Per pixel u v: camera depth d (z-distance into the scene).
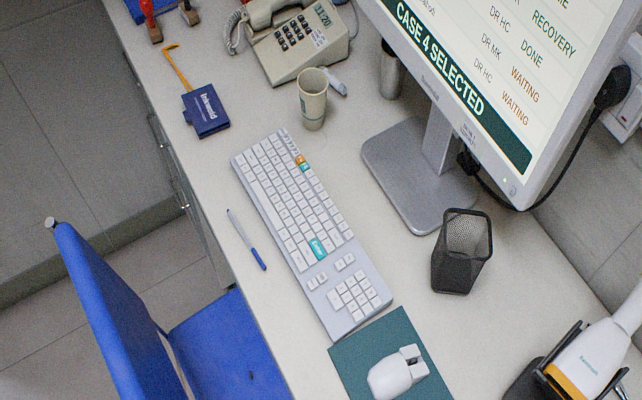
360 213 0.804
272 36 0.926
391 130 0.862
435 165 0.820
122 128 1.337
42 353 1.503
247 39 0.957
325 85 0.824
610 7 0.411
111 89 1.239
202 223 1.241
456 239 0.745
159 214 1.653
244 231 0.781
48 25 1.054
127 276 1.620
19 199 1.309
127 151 1.400
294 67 0.894
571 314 0.746
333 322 0.710
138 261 1.644
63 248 0.639
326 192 0.788
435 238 0.791
